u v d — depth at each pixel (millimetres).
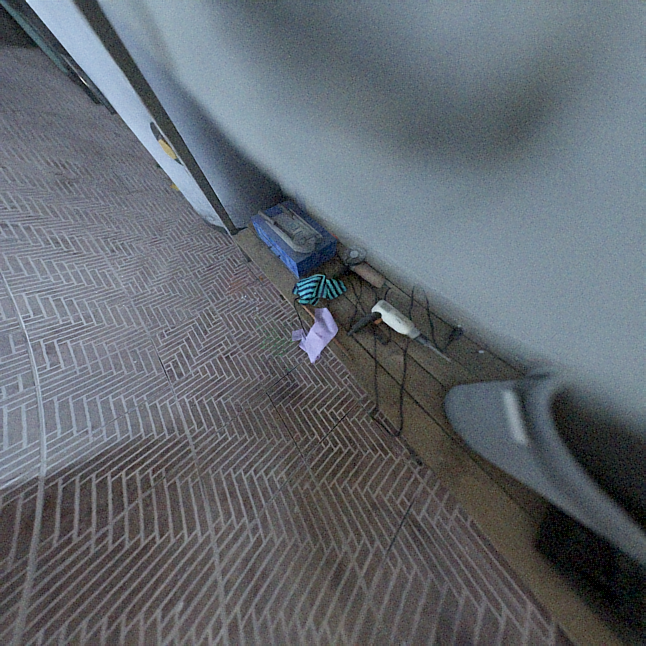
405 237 87
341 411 685
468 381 554
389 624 509
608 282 56
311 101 54
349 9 67
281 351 798
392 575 532
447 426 500
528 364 573
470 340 621
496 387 405
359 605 516
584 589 382
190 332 846
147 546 564
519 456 342
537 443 311
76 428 690
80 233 1125
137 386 741
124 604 535
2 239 1074
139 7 198
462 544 558
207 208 966
